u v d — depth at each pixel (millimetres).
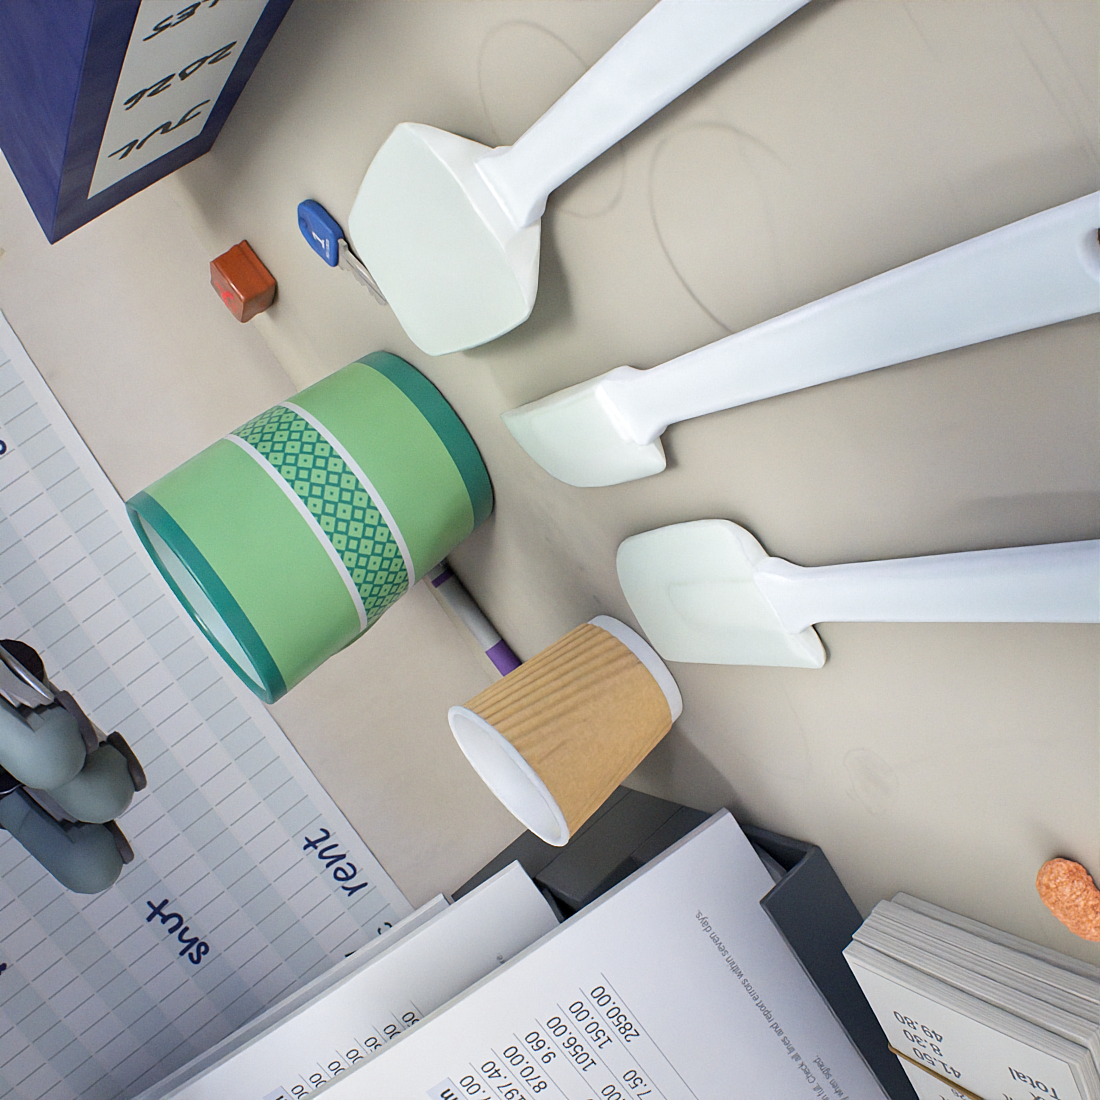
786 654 325
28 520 516
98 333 531
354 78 327
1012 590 233
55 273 521
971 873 332
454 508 424
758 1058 446
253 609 382
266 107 386
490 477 433
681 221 256
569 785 391
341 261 408
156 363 543
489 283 308
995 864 318
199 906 548
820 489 278
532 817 432
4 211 510
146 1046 534
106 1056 525
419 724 600
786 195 225
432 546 425
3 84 353
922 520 255
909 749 318
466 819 610
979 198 189
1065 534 221
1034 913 317
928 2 171
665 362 297
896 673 301
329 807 578
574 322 319
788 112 210
